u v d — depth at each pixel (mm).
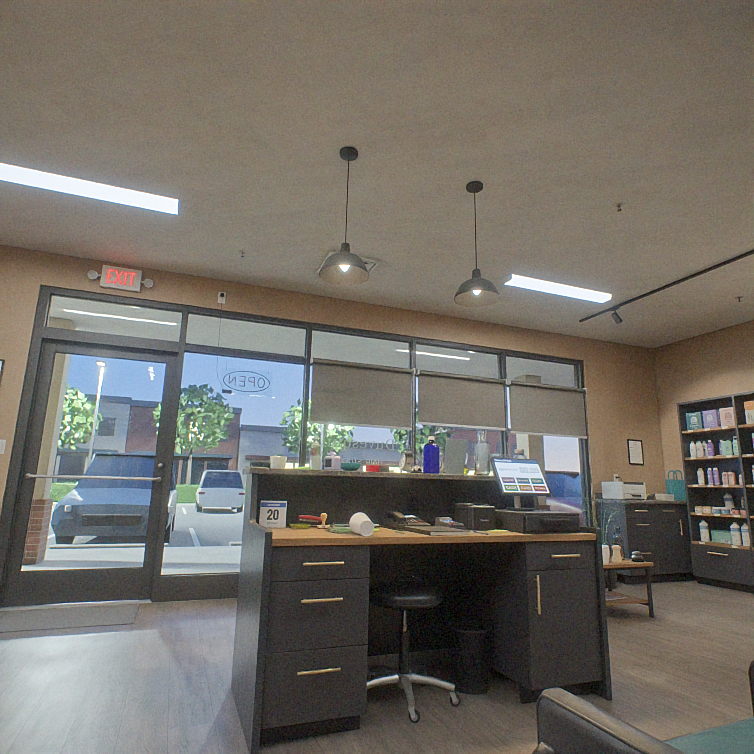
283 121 2764
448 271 4613
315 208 3620
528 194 3392
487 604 2682
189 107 2677
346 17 2145
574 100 2571
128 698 2324
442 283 4884
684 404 6083
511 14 2115
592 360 6458
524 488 2789
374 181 3286
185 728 2050
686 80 2432
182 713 2184
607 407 6400
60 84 2541
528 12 2105
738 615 4213
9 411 4083
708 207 3498
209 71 2441
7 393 4101
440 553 2961
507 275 4650
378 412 5254
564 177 3201
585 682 2503
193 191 3443
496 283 4856
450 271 4612
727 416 5634
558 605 2444
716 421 5736
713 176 3158
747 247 4047
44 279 4356
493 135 2837
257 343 7627
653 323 5890
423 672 2564
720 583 5495
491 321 5946
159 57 2367
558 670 2377
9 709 2185
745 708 2364
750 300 5137
